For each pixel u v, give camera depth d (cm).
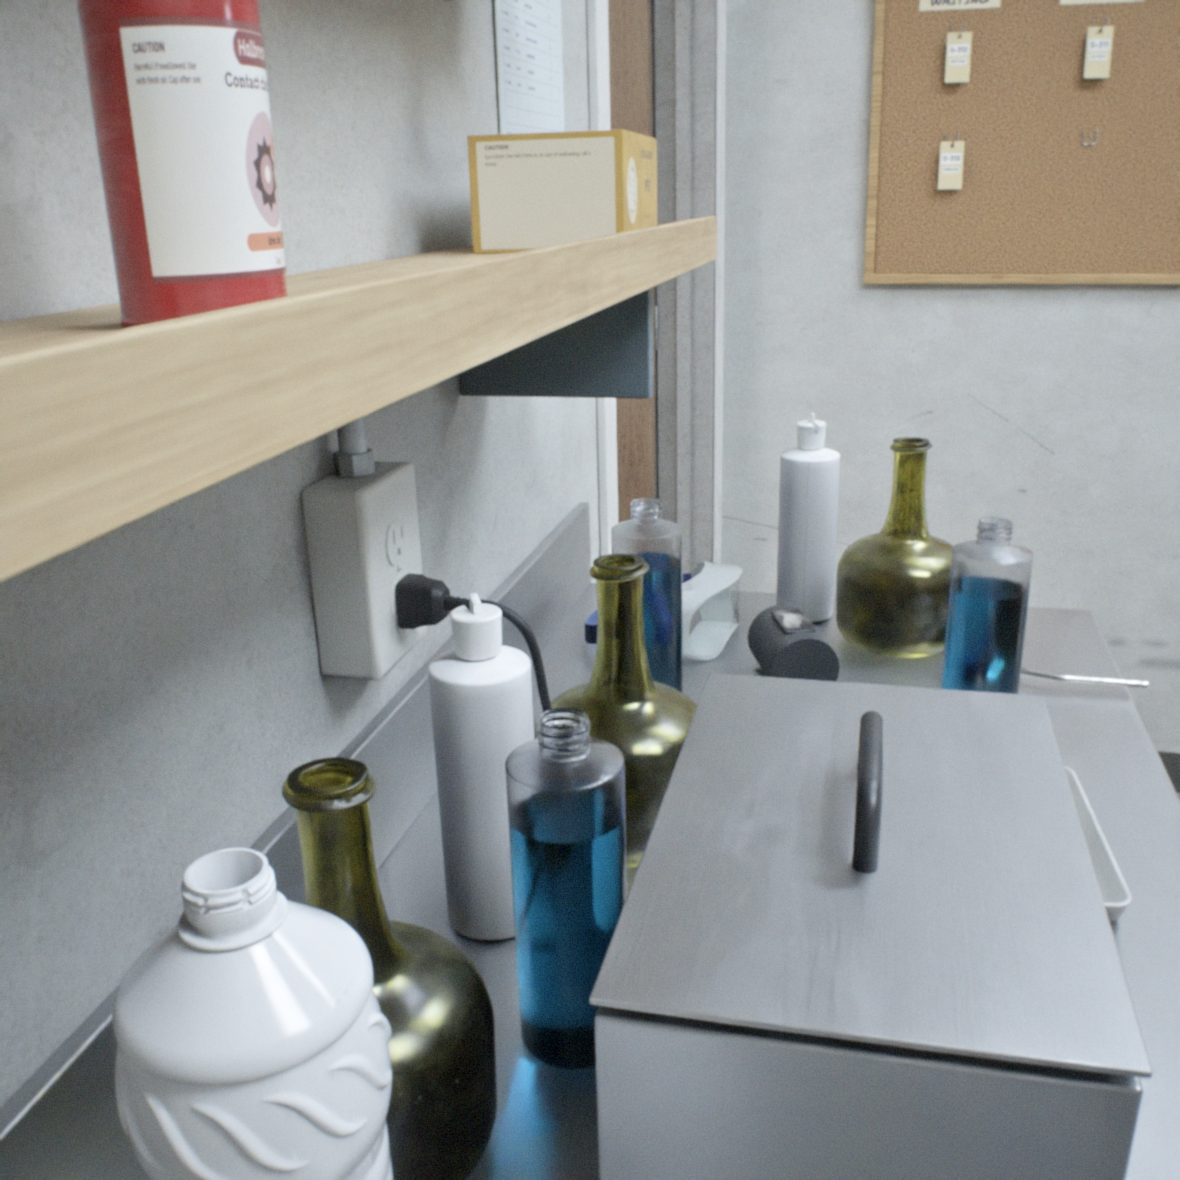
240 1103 32.8
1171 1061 60.6
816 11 224.9
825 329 244.8
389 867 81.0
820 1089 36.4
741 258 244.1
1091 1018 35.5
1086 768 91.5
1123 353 232.0
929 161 227.8
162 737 56.9
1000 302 234.5
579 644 119.8
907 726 55.2
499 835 69.8
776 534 262.2
